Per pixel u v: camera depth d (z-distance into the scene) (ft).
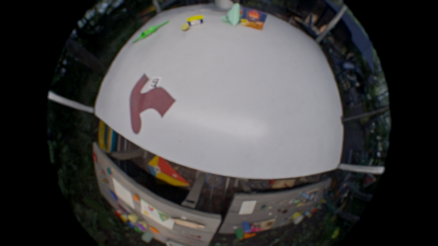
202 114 0.927
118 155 1.814
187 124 0.914
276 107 0.940
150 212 0.886
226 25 1.166
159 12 1.462
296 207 1.600
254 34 1.130
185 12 1.356
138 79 1.003
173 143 0.888
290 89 0.976
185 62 1.018
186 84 0.972
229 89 0.962
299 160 0.851
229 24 1.152
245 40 1.090
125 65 1.077
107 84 1.038
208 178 3.274
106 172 0.952
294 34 1.257
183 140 0.893
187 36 1.112
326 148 0.854
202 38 1.093
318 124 0.913
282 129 0.907
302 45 1.184
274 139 0.893
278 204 1.692
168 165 3.332
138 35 1.266
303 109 0.941
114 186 0.914
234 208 1.728
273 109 0.936
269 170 0.847
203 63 1.012
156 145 0.882
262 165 0.857
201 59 1.022
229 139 0.895
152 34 1.199
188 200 1.477
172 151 0.876
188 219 0.918
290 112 0.933
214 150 0.881
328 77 1.077
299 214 1.332
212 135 0.900
